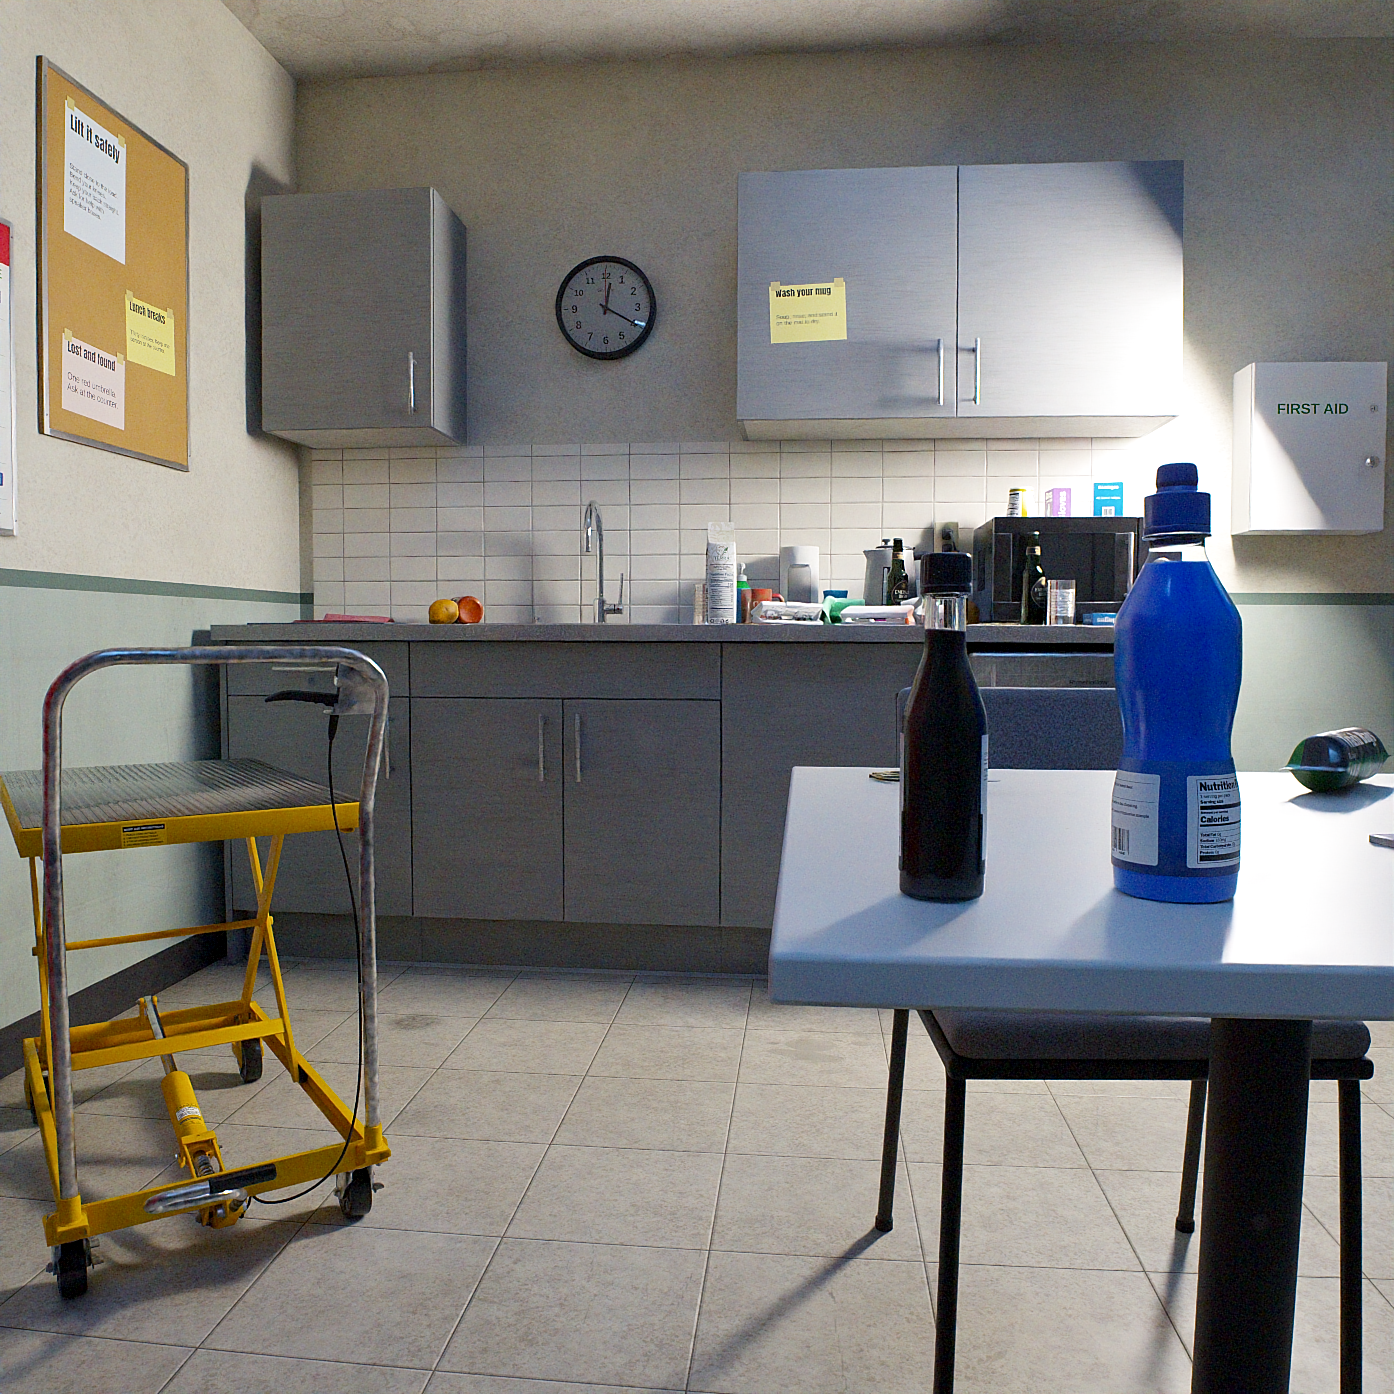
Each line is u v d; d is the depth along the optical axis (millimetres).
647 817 2792
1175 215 2809
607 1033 2453
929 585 589
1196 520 581
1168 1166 1819
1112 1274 1506
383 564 3415
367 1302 1440
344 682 1440
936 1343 1177
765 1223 1649
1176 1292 1460
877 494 3247
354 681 1447
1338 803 933
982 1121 2001
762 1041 2407
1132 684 589
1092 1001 478
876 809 902
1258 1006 471
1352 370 2954
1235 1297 805
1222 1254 812
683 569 3319
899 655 2703
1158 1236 1602
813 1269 1526
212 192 2899
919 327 2894
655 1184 1769
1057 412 2870
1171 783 577
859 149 3202
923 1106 2068
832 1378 1294
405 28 3064
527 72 3289
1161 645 575
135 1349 1329
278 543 3313
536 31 3087
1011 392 2879
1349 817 859
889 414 2915
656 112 3257
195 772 1972
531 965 2914
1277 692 3169
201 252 2854
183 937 2813
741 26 3061
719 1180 1783
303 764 2879
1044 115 3142
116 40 2465
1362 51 3039
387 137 3345
